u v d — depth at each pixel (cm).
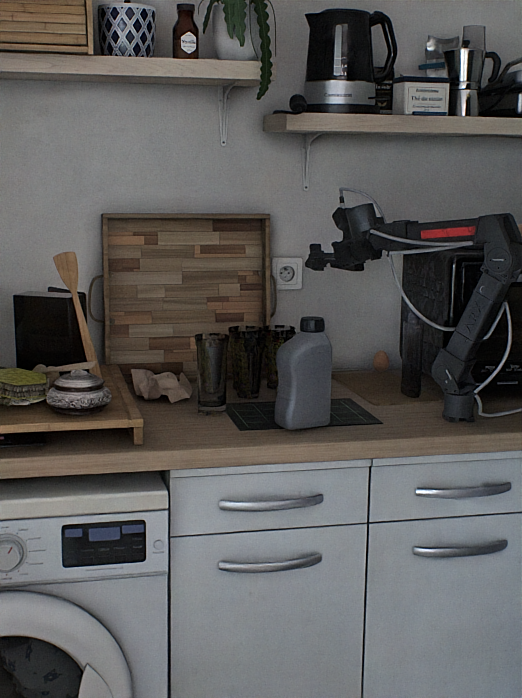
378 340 259.5
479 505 204.6
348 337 257.5
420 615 206.3
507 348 206.9
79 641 183.4
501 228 195.8
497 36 251.6
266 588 197.4
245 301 246.7
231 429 201.1
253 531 194.9
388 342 260.3
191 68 214.3
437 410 218.7
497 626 211.0
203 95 238.0
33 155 231.9
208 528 192.3
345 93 225.9
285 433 198.7
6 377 195.8
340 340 257.2
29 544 181.1
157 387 222.4
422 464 200.0
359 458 195.1
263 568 193.2
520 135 239.5
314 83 228.2
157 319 242.3
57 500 180.6
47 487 186.0
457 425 206.6
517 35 252.7
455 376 206.9
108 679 186.0
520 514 207.2
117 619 189.5
